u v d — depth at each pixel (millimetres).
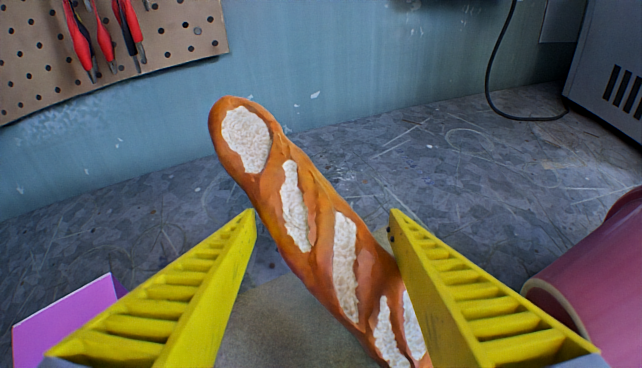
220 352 189
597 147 366
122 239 272
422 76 429
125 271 243
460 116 429
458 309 77
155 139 335
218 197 316
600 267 119
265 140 155
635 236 117
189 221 290
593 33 361
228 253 107
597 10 340
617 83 351
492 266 238
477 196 303
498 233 264
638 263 106
